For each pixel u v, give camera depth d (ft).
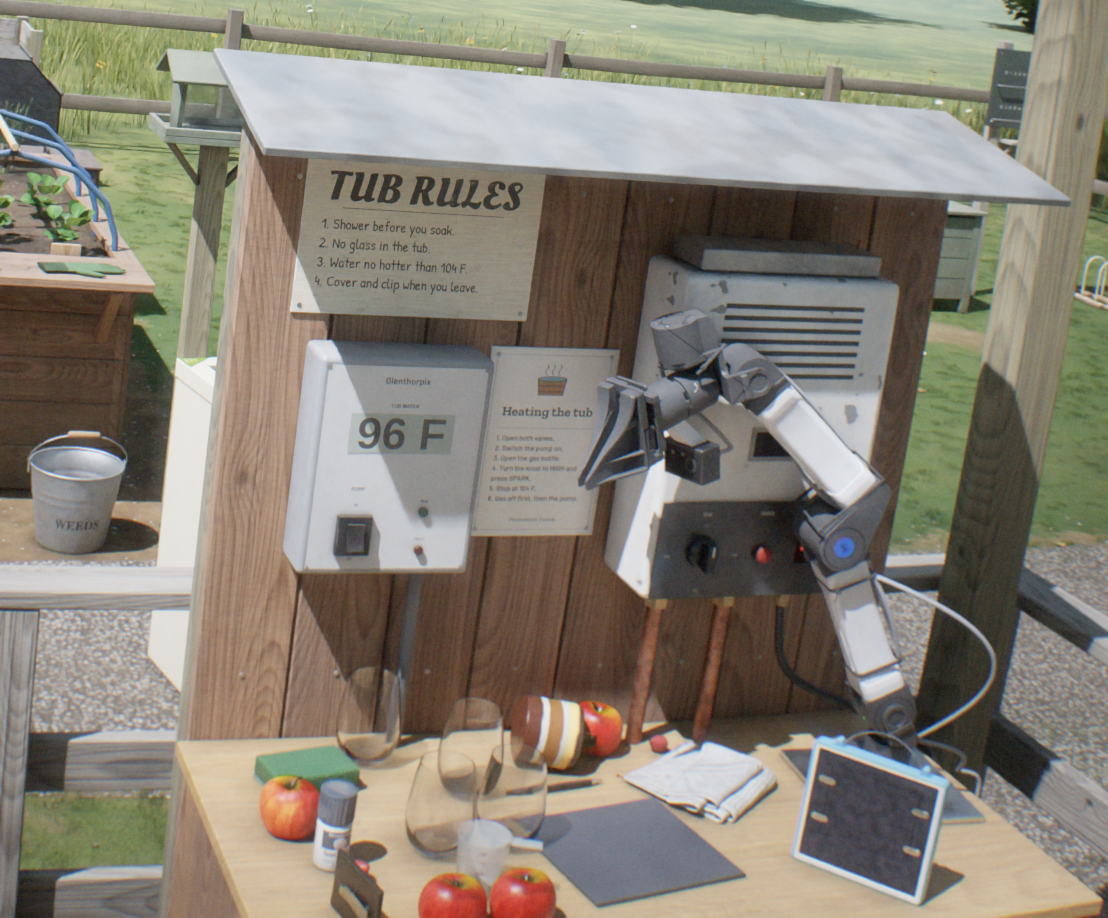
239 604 7.030
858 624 7.001
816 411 7.122
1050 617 8.671
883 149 7.374
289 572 7.076
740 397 6.741
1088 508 20.428
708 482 6.807
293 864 6.163
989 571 8.640
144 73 47.057
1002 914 6.214
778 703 7.871
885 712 7.018
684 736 7.551
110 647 13.969
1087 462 22.417
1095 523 19.869
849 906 6.213
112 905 8.041
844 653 7.098
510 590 7.383
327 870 6.132
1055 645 16.017
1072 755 13.650
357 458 6.824
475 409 6.946
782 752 7.418
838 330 7.209
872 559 7.921
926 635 16.038
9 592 7.612
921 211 7.759
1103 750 13.781
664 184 7.359
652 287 7.277
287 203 6.886
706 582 7.163
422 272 7.075
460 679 7.367
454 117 6.779
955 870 6.530
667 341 6.734
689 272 7.046
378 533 6.889
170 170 36.894
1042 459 8.648
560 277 7.269
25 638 7.661
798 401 6.829
